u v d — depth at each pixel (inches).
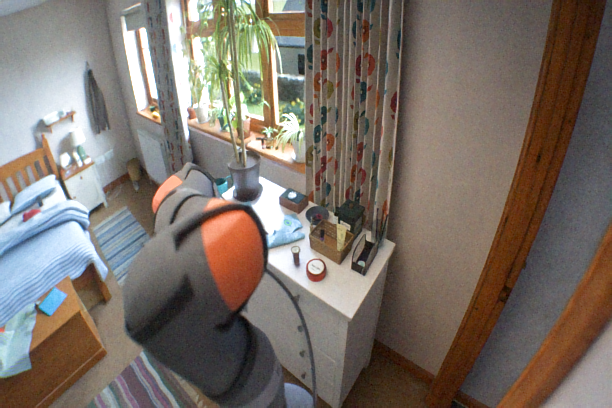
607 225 30.16
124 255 110.42
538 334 43.87
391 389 69.48
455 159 44.87
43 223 82.94
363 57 45.21
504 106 36.20
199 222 13.98
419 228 54.99
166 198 20.64
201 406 67.26
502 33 32.50
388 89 44.58
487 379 56.03
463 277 51.89
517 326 46.69
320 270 48.82
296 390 23.78
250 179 64.49
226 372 15.22
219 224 14.02
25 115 101.82
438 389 60.02
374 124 48.40
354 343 53.47
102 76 130.85
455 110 41.76
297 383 72.65
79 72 119.58
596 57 24.97
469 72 37.95
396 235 59.50
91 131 133.99
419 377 70.55
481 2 32.71
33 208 99.65
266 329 68.36
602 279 6.89
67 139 123.42
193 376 14.28
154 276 12.31
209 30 84.08
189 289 12.46
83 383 67.87
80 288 82.71
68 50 111.42
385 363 75.32
